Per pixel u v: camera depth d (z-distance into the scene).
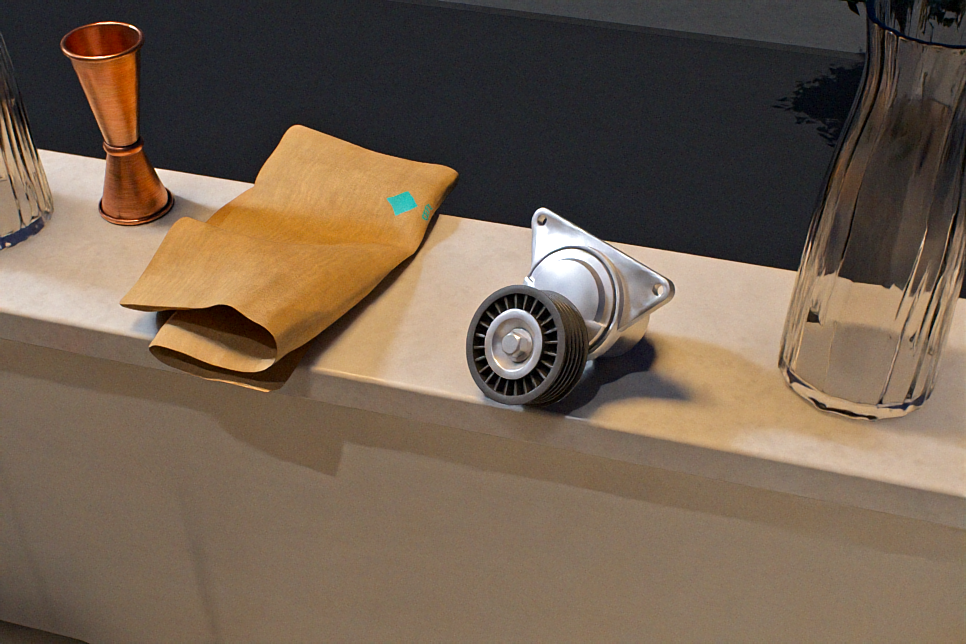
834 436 0.621
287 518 0.775
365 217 0.753
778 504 0.655
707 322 0.690
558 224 0.645
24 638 0.891
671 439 0.621
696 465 0.626
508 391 0.618
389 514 0.746
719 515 0.672
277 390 0.676
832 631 0.704
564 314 0.612
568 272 0.627
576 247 0.632
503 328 0.622
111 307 0.697
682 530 0.687
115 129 0.729
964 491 0.593
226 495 0.777
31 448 0.802
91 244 0.744
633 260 0.617
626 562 0.715
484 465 0.697
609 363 0.663
